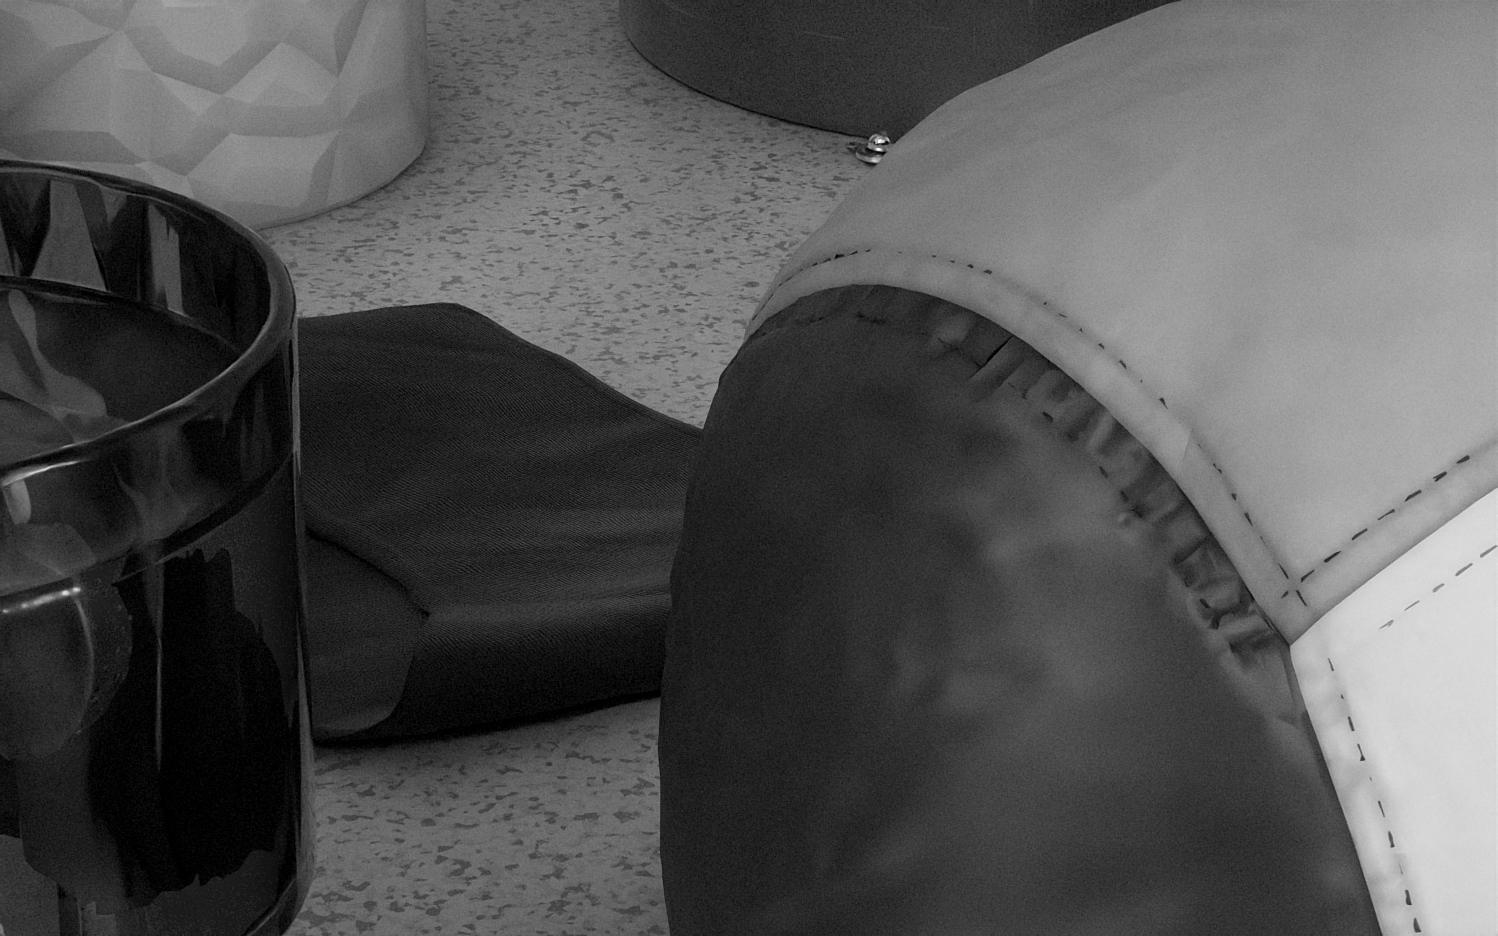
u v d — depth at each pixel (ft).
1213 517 1.223
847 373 1.316
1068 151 1.337
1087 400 1.254
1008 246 1.302
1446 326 1.227
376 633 1.848
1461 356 1.221
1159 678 1.228
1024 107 1.392
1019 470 1.251
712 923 1.367
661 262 2.311
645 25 2.631
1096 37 1.458
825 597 1.292
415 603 1.856
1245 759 1.215
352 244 2.338
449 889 1.646
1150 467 1.241
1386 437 1.208
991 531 1.251
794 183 2.435
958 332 1.290
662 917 1.626
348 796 1.720
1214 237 1.267
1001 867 1.253
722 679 1.347
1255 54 1.351
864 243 1.361
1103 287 1.269
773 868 1.312
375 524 1.942
